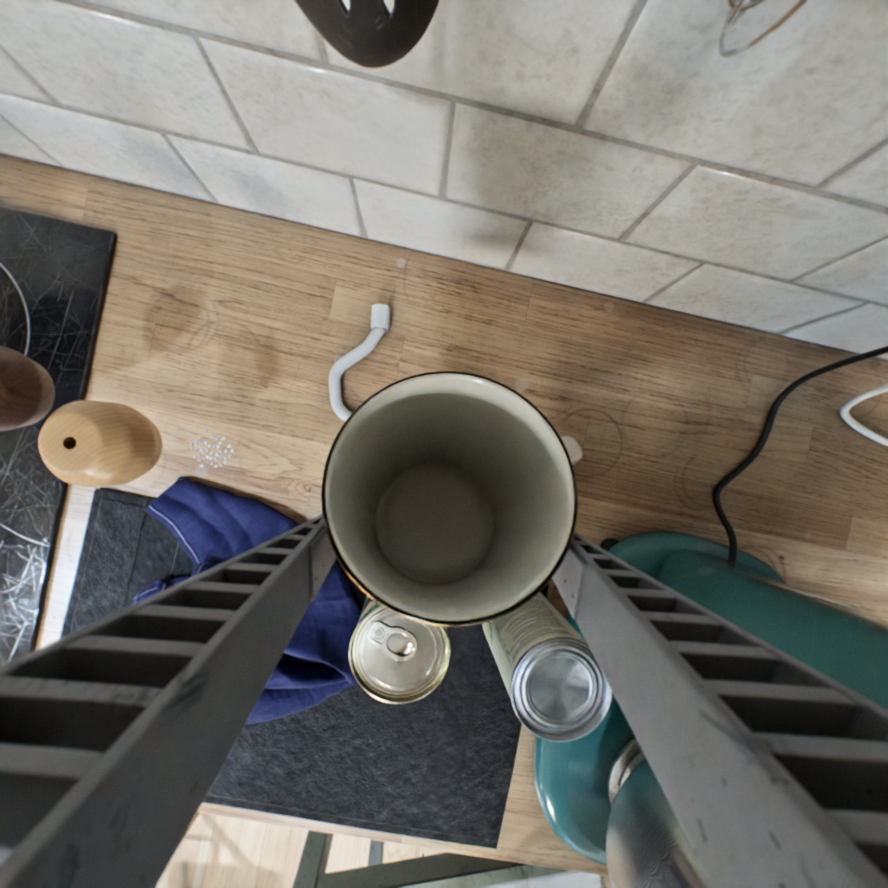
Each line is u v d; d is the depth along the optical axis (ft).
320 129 0.765
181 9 0.590
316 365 1.143
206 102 0.759
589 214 0.847
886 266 0.818
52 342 1.088
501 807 1.175
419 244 1.109
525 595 0.312
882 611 1.238
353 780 1.153
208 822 4.100
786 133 0.587
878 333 1.077
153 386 1.122
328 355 1.144
